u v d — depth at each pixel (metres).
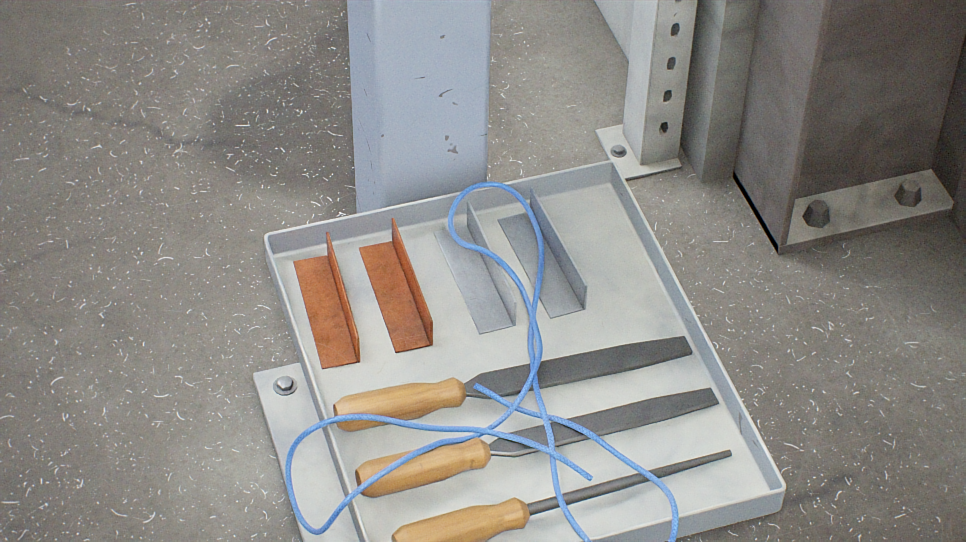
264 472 2.022
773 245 2.256
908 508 2.003
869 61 2.159
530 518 1.469
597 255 1.661
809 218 2.257
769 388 2.111
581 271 1.647
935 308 2.197
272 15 2.536
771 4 2.109
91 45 2.489
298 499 1.983
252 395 2.093
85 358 2.125
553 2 2.564
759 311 2.189
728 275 2.227
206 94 2.427
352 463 1.503
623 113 2.415
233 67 2.464
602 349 1.575
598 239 1.674
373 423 1.508
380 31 1.544
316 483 1.997
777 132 2.170
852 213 2.277
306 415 2.059
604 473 1.500
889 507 2.003
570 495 1.465
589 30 2.525
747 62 2.206
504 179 2.330
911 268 2.239
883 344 2.158
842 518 1.993
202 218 2.277
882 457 2.048
